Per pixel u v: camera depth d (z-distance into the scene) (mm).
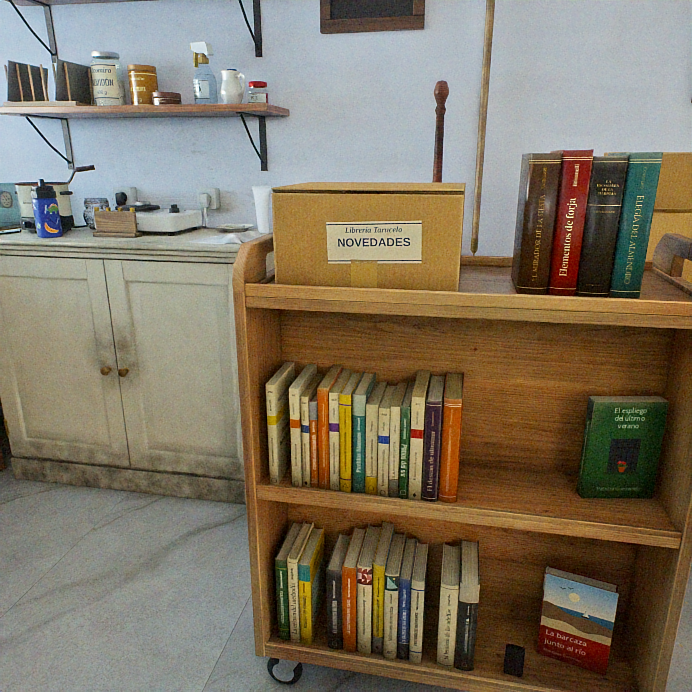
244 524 1876
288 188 1005
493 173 1912
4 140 2221
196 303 1780
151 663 1366
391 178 1981
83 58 2066
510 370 1153
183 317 1803
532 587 1293
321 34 1888
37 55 2096
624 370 1109
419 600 1165
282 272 1054
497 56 1808
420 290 954
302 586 1214
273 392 1089
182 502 1997
